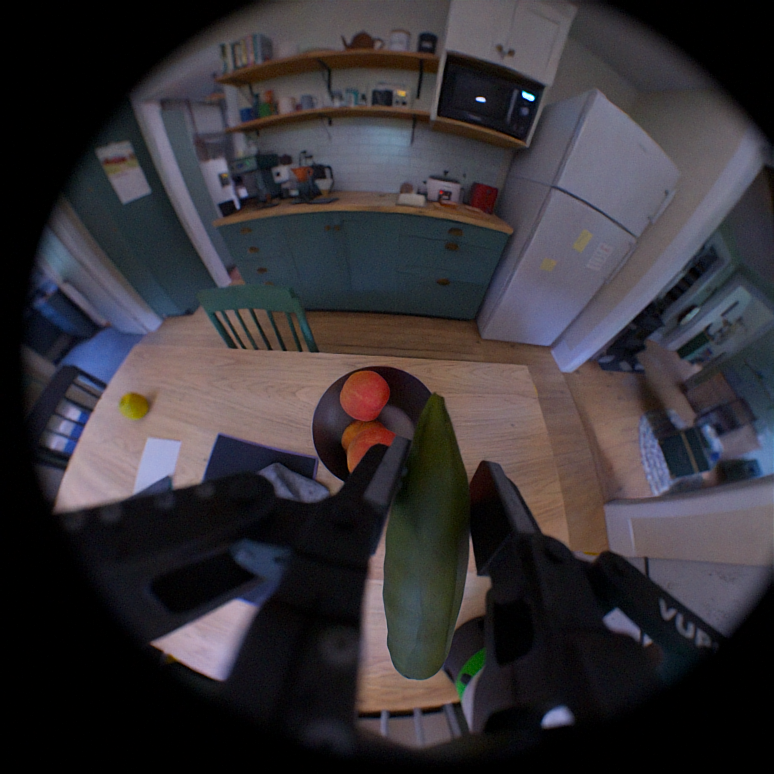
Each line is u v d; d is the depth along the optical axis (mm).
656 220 602
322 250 1022
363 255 1090
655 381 1851
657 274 678
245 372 370
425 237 1017
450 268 1205
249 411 323
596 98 242
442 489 51
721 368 1409
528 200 833
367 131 765
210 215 1167
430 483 52
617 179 495
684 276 1884
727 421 1086
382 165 979
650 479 1018
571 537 788
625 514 727
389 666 110
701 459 771
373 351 1378
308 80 407
